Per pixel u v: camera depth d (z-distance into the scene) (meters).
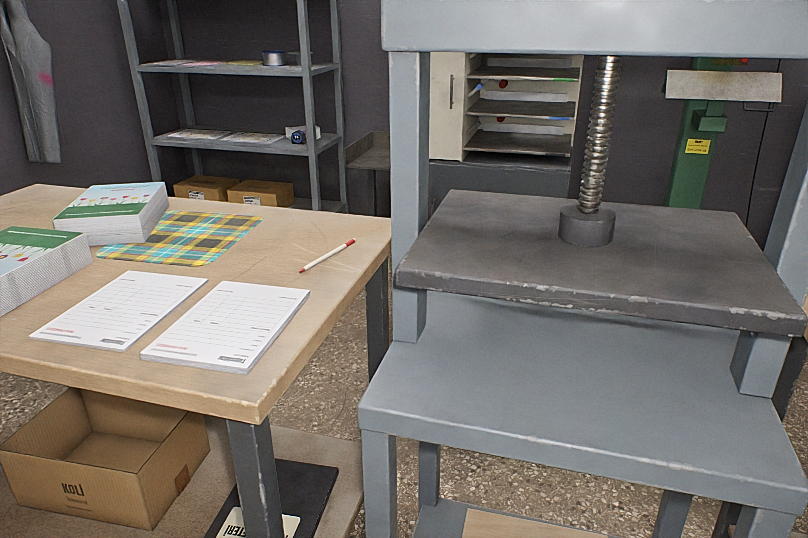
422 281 0.670
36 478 1.188
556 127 2.692
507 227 0.789
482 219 0.818
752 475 0.629
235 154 3.493
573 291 0.623
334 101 3.175
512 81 2.700
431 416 0.720
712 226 0.788
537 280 0.642
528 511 1.493
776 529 0.653
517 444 0.693
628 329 0.904
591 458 0.671
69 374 0.719
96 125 2.896
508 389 0.768
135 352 0.746
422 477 1.216
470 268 0.672
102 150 2.952
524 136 2.677
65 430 1.358
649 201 2.927
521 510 1.496
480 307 0.970
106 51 2.903
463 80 2.336
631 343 0.868
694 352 0.845
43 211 1.241
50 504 1.216
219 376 0.698
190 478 1.311
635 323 0.921
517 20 0.617
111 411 1.404
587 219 0.717
